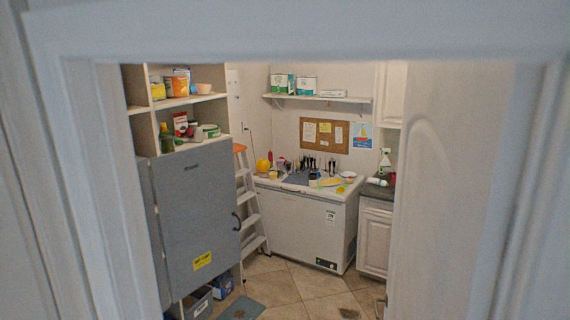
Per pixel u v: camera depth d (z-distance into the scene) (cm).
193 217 125.3
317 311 271.7
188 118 266.3
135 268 95.4
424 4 33.5
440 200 72.8
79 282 92.2
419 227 92.1
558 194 33.1
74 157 80.1
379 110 276.4
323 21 39.3
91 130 79.8
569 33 29.1
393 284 139.1
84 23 62.6
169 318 241.3
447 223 67.6
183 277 127.2
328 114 338.7
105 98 80.5
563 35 29.3
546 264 35.2
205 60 59.5
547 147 37.2
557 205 33.3
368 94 311.8
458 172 61.3
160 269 118.7
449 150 67.3
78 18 63.0
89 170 81.1
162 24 52.6
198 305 253.9
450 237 66.7
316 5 39.1
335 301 281.9
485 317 53.9
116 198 88.2
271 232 336.4
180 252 123.8
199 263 132.0
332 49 40.6
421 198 91.2
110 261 89.4
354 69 311.9
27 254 79.9
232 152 134.4
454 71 66.5
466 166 57.3
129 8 54.9
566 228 33.1
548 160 35.8
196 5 48.0
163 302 122.3
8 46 71.3
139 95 191.6
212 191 130.0
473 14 31.7
